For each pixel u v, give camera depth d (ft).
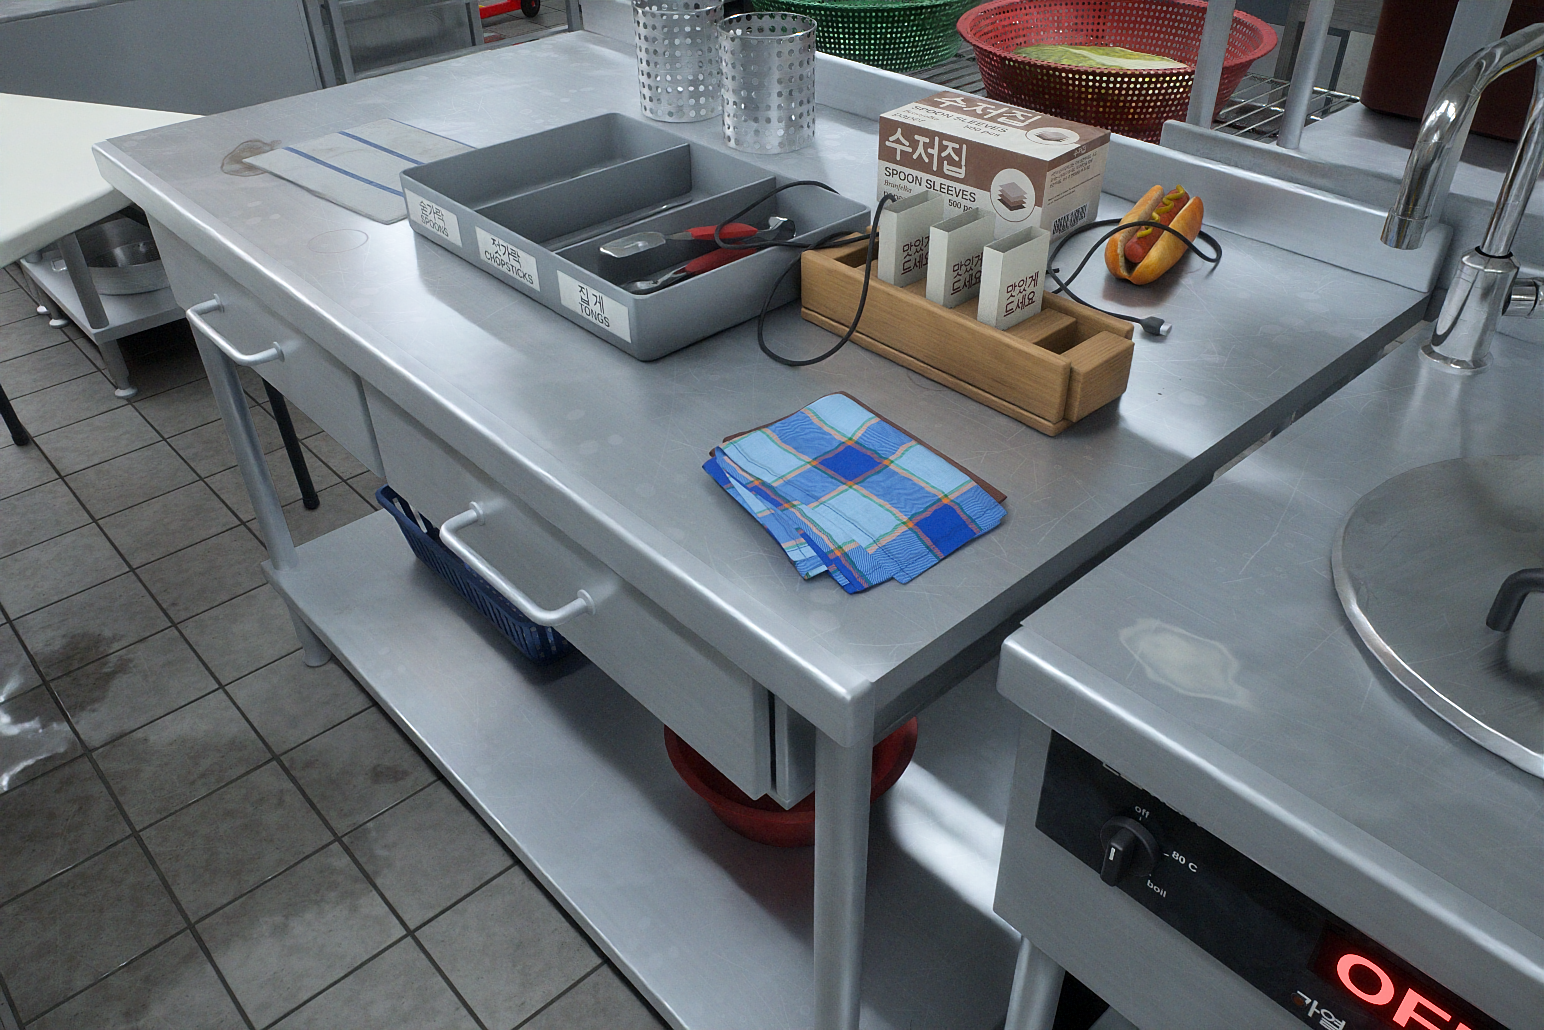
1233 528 2.553
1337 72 12.071
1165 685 2.174
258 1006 4.728
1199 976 2.409
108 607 6.732
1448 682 2.083
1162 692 2.160
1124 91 5.027
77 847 5.376
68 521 7.414
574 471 2.772
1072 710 2.209
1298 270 3.581
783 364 3.167
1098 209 3.990
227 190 4.267
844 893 2.778
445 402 3.045
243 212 4.096
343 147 4.586
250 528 7.321
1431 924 1.799
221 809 5.542
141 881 5.222
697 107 4.759
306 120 4.892
